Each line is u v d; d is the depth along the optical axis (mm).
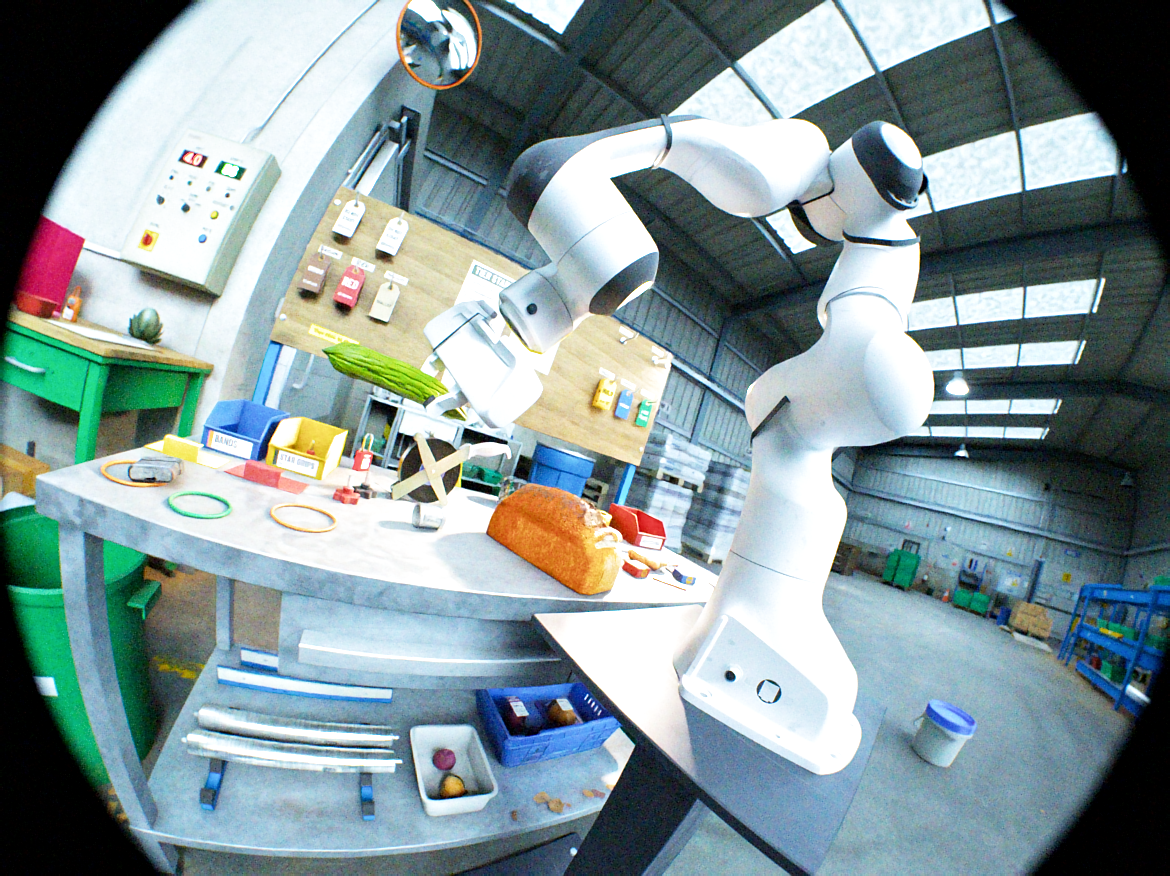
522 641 452
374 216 685
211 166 623
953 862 449
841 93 2464
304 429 624
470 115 4028
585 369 1070
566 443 5874
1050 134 1346
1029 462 7684
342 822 368
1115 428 4129
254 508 323
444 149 4024
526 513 563
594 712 917
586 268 293
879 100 2315
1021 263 3072
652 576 691
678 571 723
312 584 286
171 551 202
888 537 11710
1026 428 6934
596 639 354
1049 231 2231
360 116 999
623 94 3348
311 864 332
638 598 538
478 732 751
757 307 6886
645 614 466
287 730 451
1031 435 7095
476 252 840
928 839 581
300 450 625
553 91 3162
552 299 358
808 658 249
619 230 277
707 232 5687
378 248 687
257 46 594
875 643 2971
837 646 268
